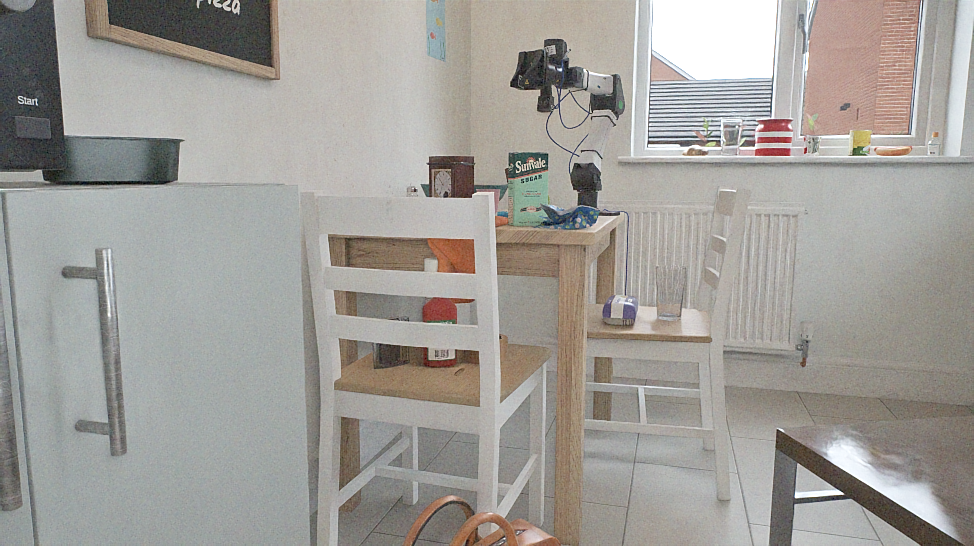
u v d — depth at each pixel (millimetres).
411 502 1791
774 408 2567
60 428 540
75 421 553
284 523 868
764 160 2665
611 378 2349
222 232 724
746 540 1636
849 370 2703
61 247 534
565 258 1517
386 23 2100
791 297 2667
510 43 2903
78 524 561
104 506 586
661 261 2783
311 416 1757
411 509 1779
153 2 1150
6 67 514
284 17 1560
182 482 680
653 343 1818
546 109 1876
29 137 531
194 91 1281
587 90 2041
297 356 881
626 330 1840
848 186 2630
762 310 2704
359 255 1674
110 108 1093
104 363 535
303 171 1668
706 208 2703
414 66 2336
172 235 652
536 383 1594
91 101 1057
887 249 2623
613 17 2777
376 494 1861
